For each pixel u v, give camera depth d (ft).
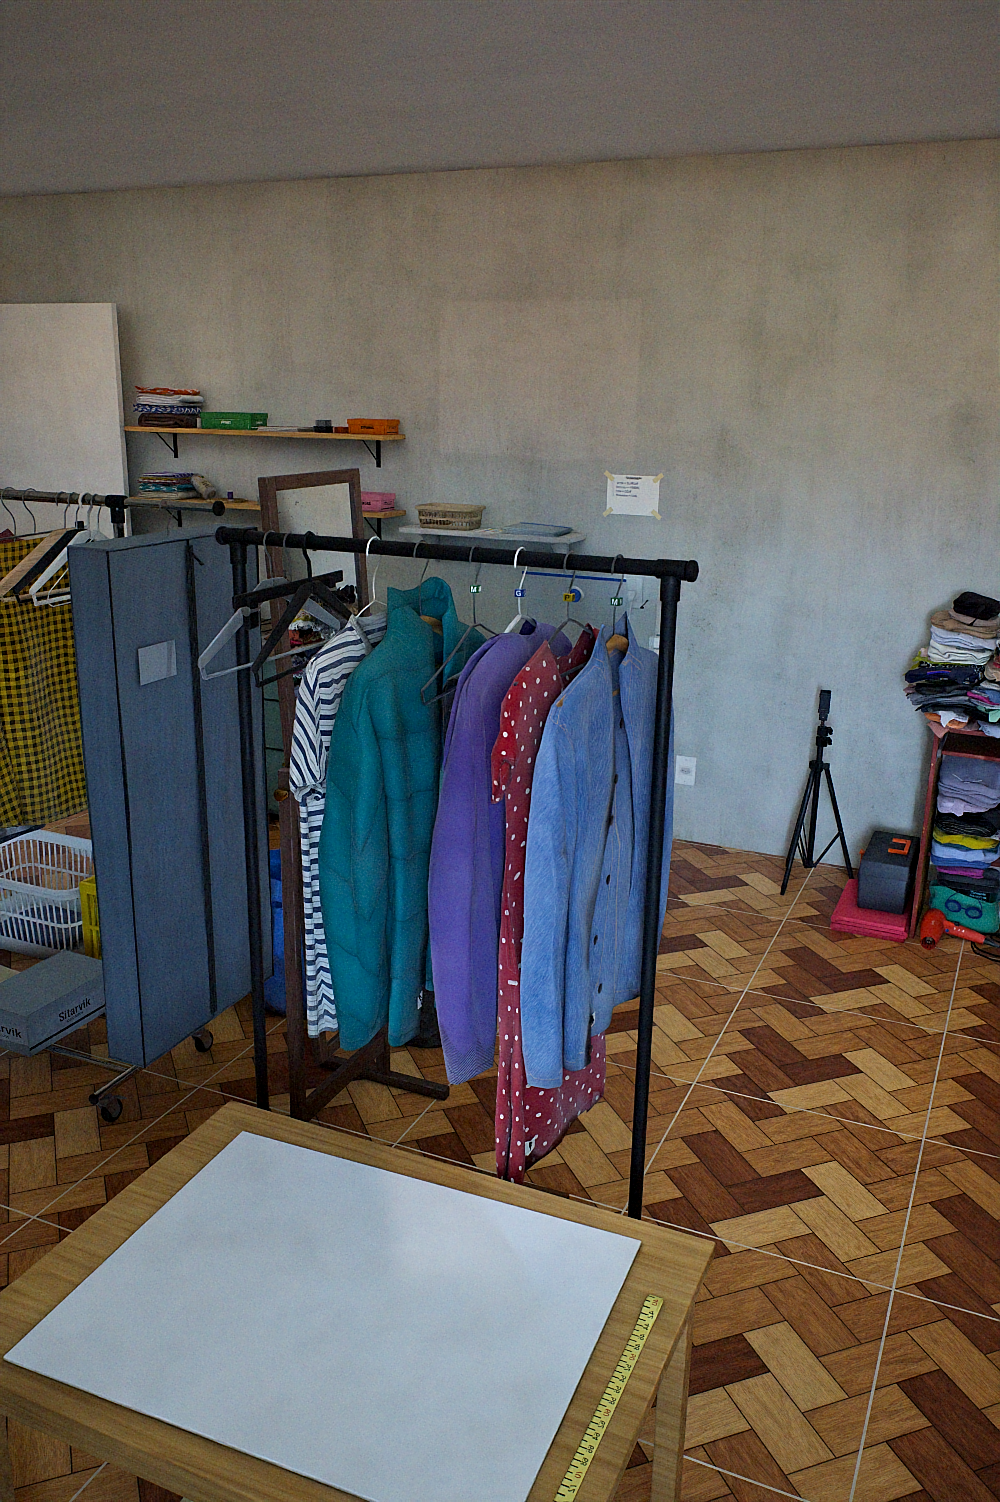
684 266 14.611
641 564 6.144
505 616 16.759
